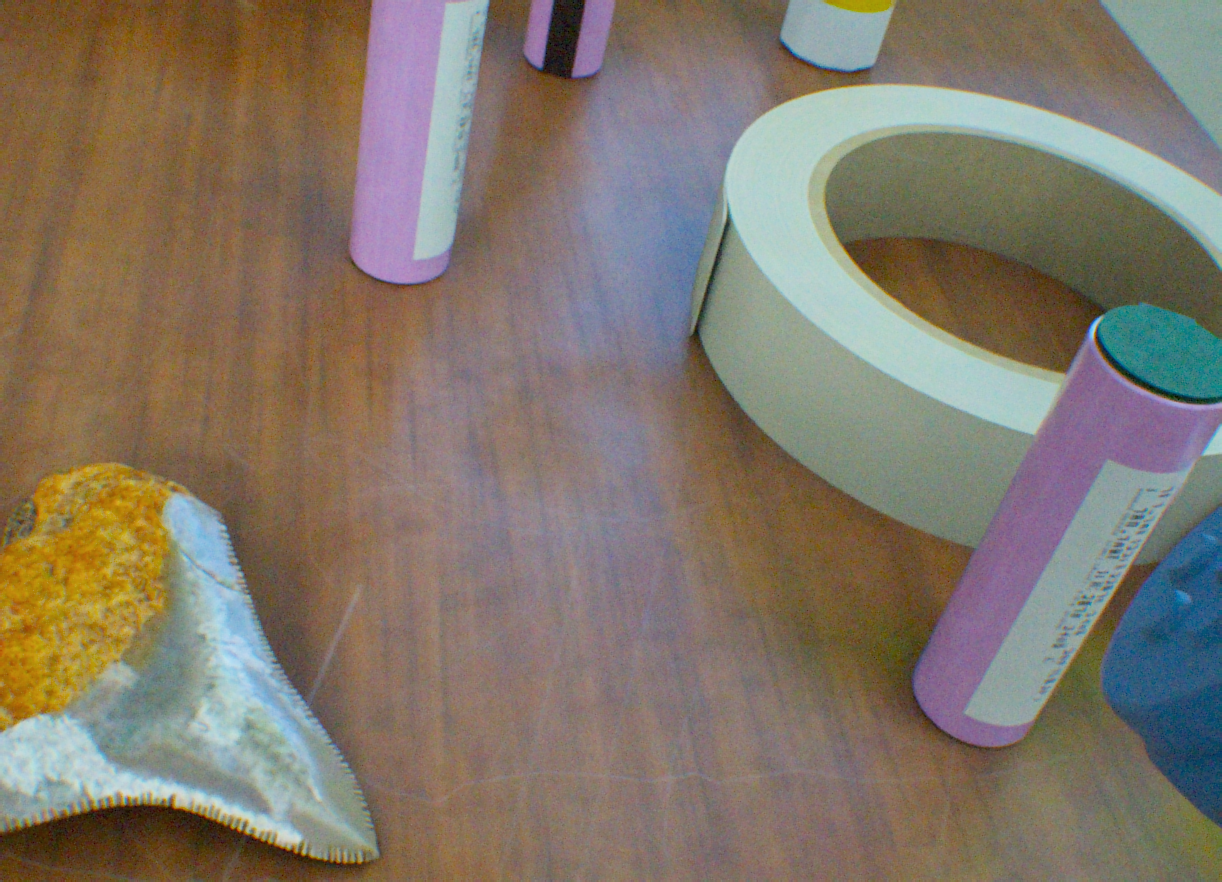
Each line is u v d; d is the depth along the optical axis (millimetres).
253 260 261
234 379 237
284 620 202
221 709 177
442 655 203
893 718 210
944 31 390
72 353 234
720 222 257
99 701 174
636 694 204
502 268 273
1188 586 73
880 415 233
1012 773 206
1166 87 390
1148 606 73
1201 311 277
